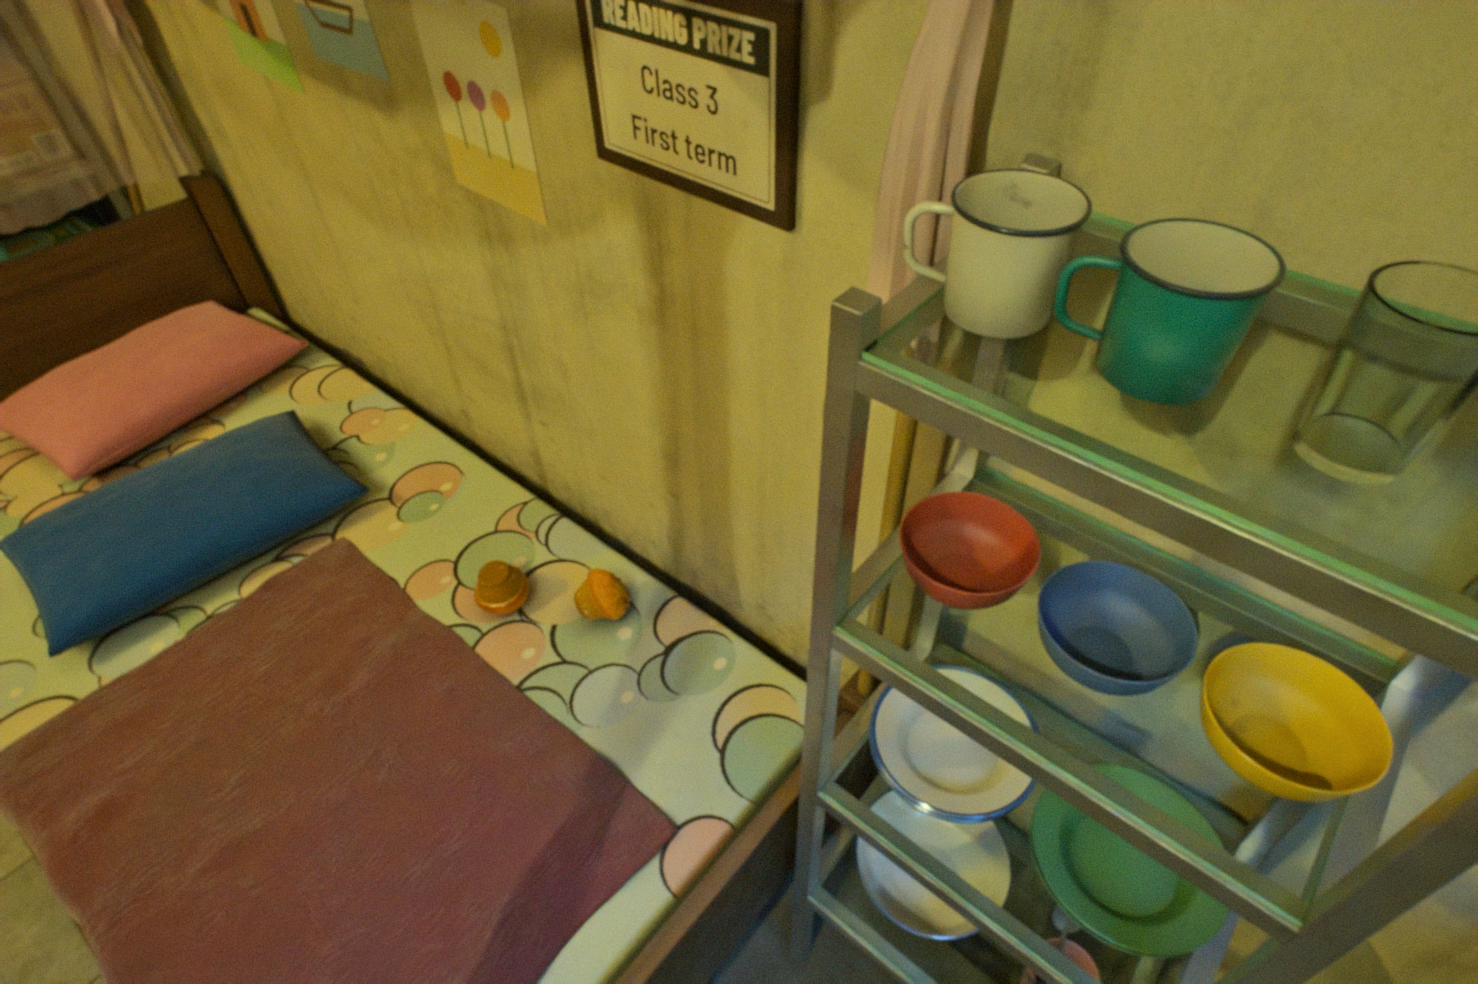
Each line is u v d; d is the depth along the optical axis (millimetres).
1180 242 517
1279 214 616
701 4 824
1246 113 595
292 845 1173
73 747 1287
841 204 863
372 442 1768
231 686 1356
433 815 1201
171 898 1130
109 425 1676
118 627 1443
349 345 2060
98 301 1896
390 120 1350
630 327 1233
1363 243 594
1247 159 610
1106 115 654
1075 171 692
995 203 573
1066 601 758
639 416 1357
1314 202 599
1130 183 670
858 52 759
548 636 1415
